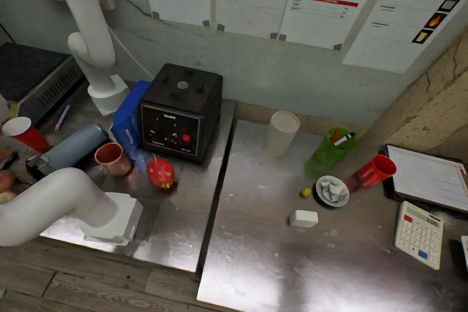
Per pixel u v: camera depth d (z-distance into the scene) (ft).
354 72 2.484
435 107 2.238
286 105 3.088
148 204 2.186
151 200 2.211
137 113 2.307
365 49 2.248
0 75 2.593
